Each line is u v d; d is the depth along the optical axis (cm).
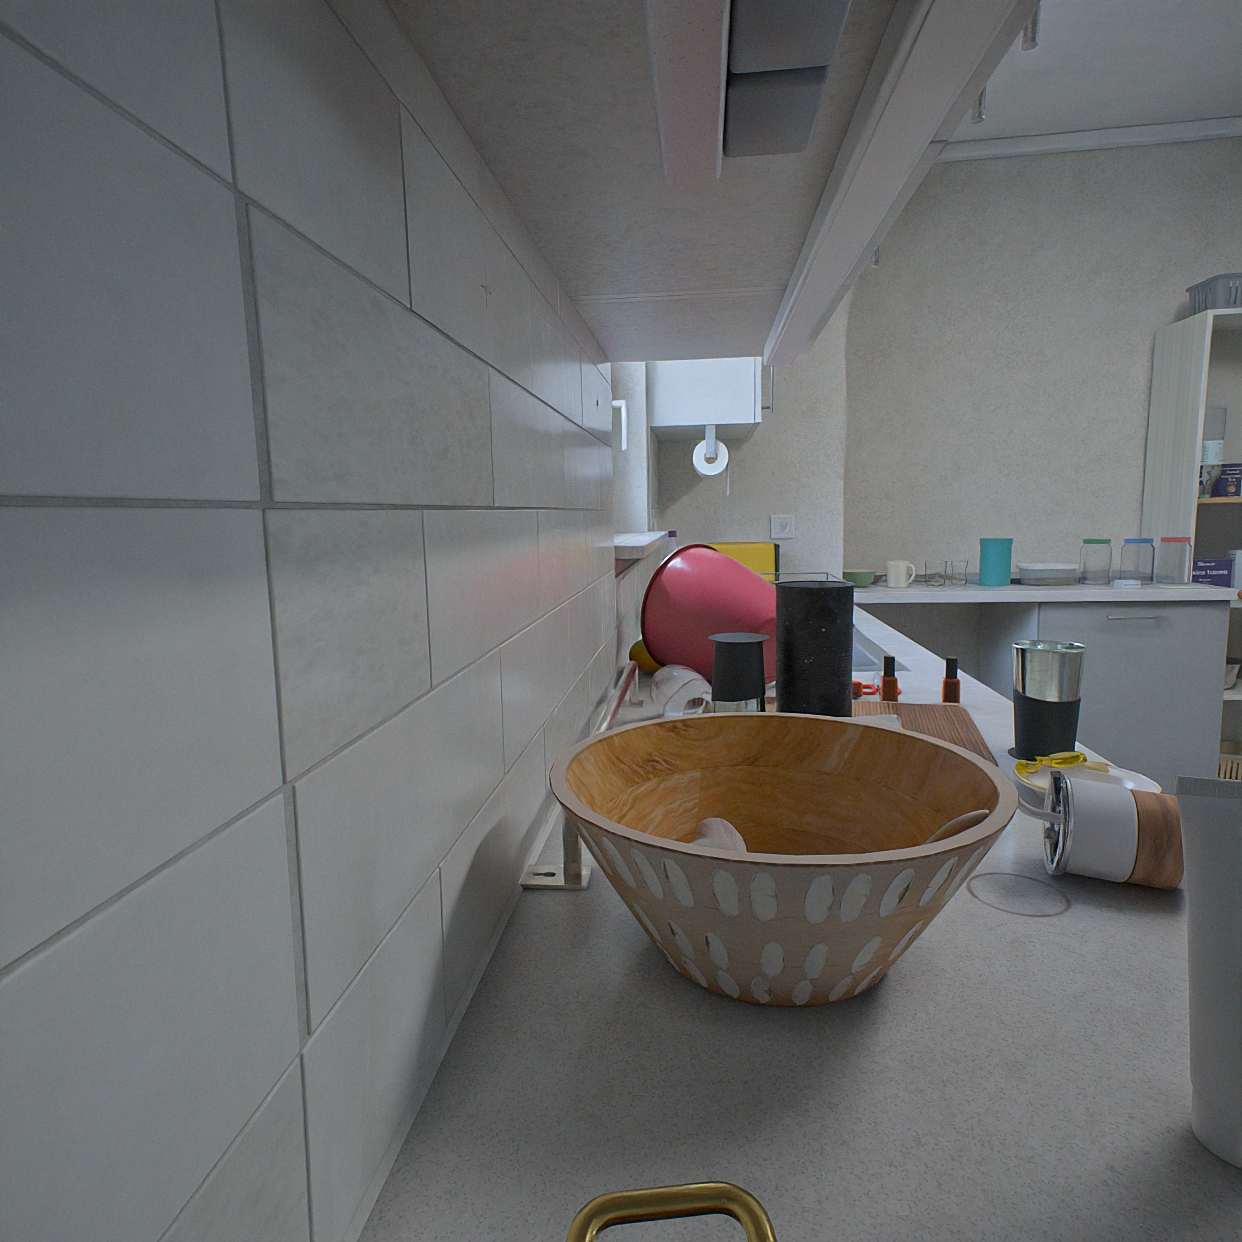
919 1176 36.7
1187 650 277.1
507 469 62.1
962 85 43.0
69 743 19.3
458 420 49.7
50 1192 19.0
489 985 51.7
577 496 96.8
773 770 67.1
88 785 19.9
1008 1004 49.0
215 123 25.4
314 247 31.9
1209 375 318.0
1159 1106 40.9
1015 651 94.8
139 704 21.6
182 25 24.0
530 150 55.3
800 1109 40.7
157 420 22.4
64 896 19.2
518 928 58.6
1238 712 332.7
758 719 68.8
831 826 63.6
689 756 67.1
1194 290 303.6
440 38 42.5
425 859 43.4
